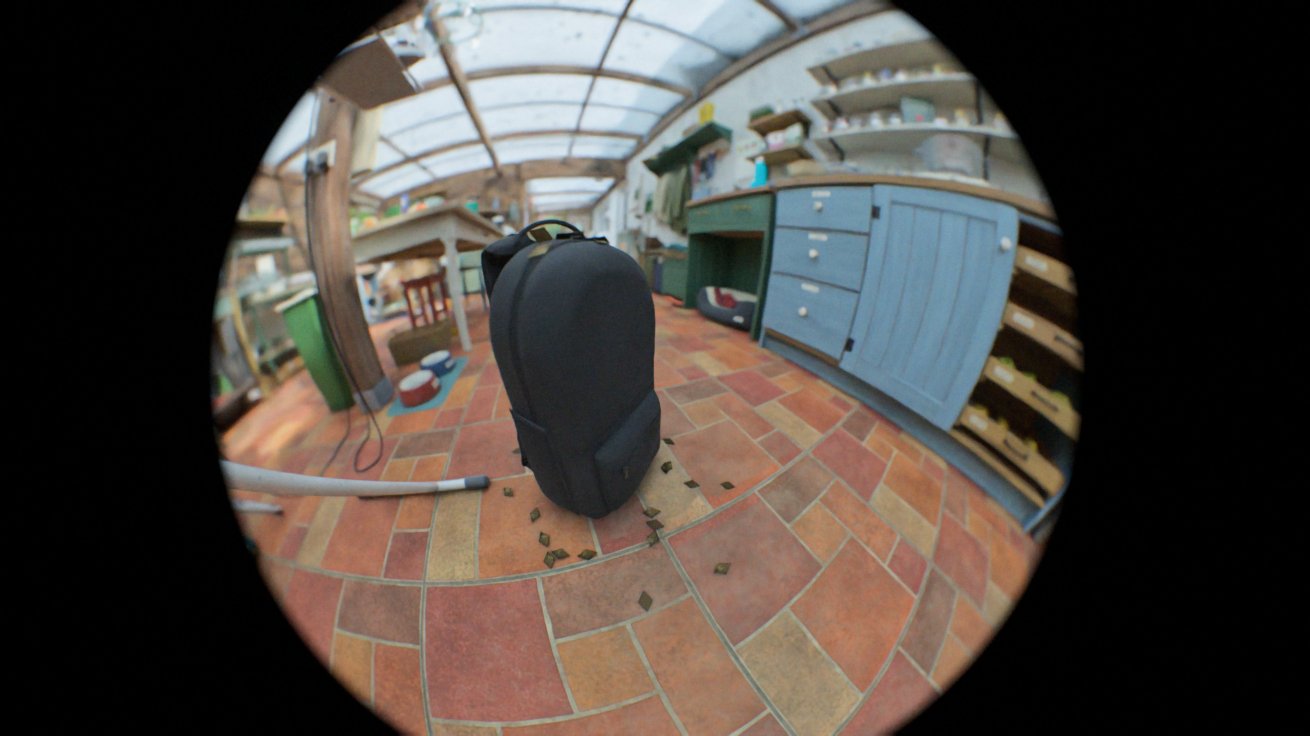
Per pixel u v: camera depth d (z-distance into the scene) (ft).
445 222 2.261
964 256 0.722
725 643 0.554
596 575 0.879
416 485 0.853
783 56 1.816
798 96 2.180
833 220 2.038
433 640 0.319
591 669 0.445
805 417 2.092
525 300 0.650
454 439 1.591
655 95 4.921
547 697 0.286
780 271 3.081
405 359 2.729
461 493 1.153
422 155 4.422
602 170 11.016
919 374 1.448
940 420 1.190
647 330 1.239
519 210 10.385
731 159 4.885
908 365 1.572
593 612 0.699
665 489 1.415
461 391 2.254
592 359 0.841
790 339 3.256
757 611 0.669
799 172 2.235
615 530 1.133
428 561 0.673
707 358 3.350
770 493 1.336
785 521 1.127
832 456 1.569
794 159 3.202
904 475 1.185
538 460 0.935
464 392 2.243
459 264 9.098
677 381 2.717
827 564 0.800
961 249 0.729
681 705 0.303
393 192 5.877
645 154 9.148
